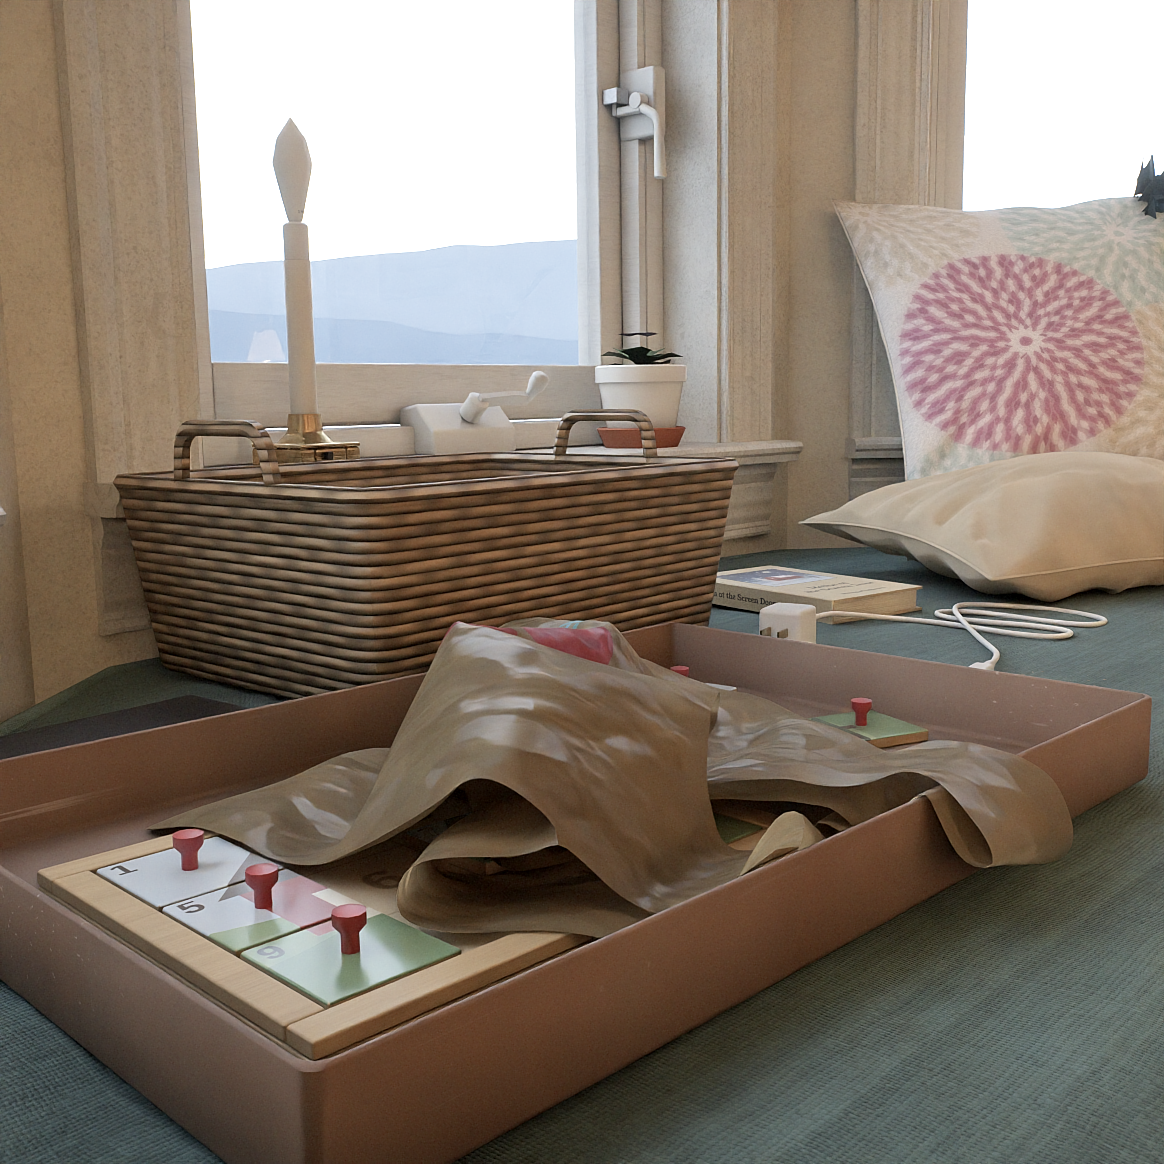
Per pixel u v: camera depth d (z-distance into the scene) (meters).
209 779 0.579
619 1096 0.343
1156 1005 0.385
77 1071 0.357
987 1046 0.362
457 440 1.243
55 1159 0.321
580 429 1.413
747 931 0.379
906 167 1.520
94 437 0.910
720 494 0.928
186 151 1.074
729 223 1.433
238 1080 0.294
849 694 0.710
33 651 0.907
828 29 1.505
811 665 0.726
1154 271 1.399
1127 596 1.123
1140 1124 0.322
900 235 1.450
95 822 0.541
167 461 0.958
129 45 0.906
